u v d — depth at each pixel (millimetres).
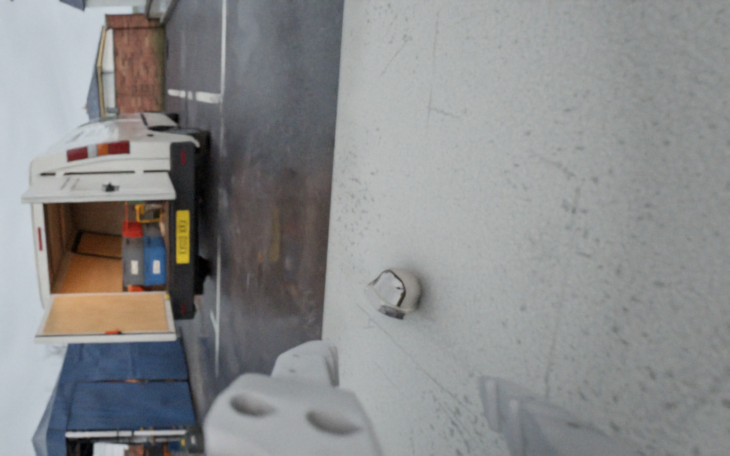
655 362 89
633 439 93
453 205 144
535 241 115
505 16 122
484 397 86
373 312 194
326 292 243
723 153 78
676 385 85
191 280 3431
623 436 95
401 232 172
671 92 85
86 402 5638
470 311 138
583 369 103
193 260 3392
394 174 176
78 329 2953
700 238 81
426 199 157
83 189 2747
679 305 85
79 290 3941
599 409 100
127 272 3596
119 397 5710
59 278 4134
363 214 200
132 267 3585
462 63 138
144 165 3255
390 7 175
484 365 133
